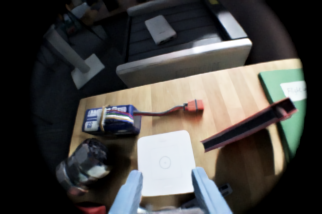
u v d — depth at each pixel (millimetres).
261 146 132
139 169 134
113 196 138
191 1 442
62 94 1524
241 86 172
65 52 1260
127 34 405
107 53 1708
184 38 351
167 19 416
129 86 349
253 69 180
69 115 1329
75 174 115
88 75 1555
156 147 142
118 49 867
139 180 96
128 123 138
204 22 370
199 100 166
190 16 400
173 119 170
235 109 159
